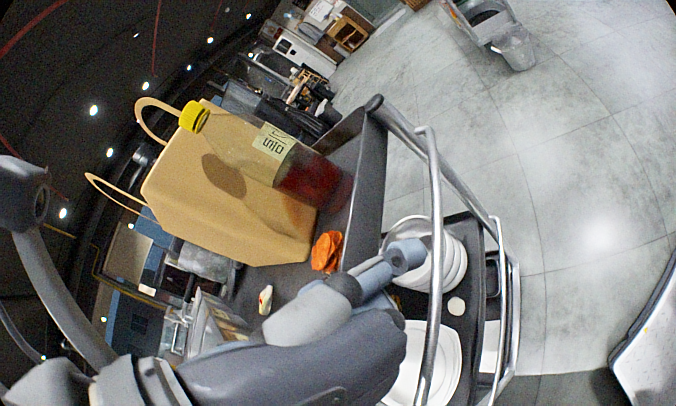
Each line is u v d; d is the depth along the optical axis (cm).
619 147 35.3
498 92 100.7
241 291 44.0
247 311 35.8
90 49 59.3
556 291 49.5
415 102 169.7
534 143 75.2
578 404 19.8
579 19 42.8
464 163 108.7
